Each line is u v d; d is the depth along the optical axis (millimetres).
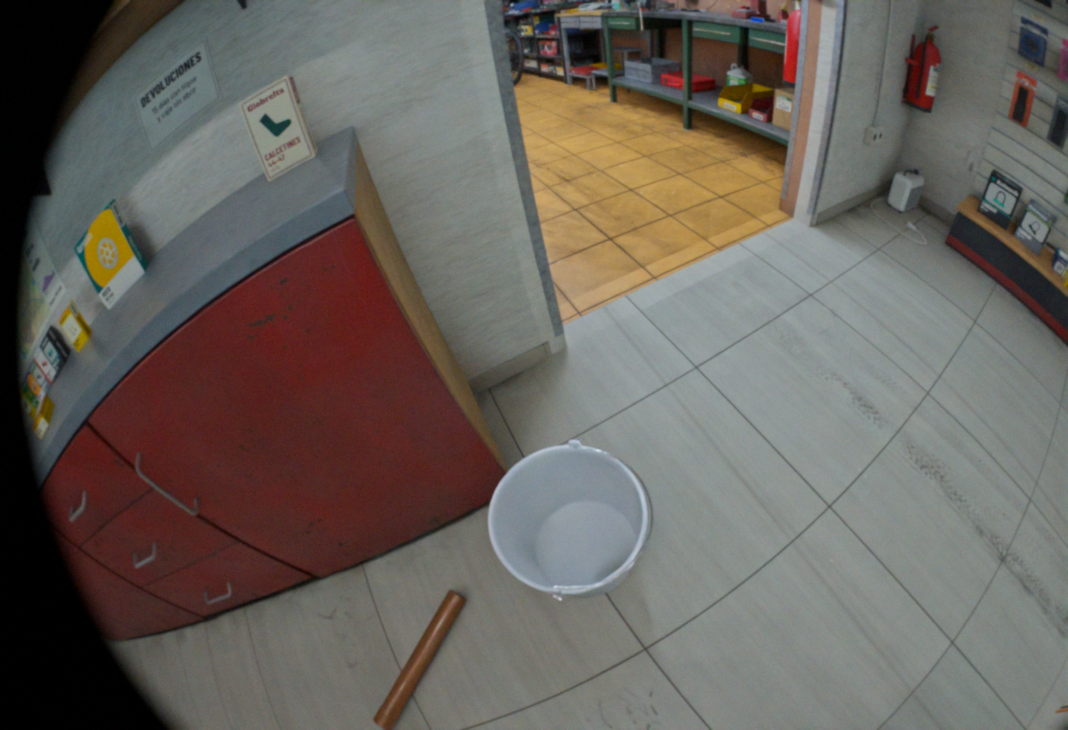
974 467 907
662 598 820
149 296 297
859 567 797
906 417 1077
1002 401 1042
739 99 2521
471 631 762
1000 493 820
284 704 476
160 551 355
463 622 777
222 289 319
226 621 606
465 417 699
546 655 727
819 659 652
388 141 685
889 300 1442
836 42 1159
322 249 386
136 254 351
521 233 1018
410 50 589
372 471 640
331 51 494
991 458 910
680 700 635
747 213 1910
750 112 2286
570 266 1690
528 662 713
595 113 3192
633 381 1270
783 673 646
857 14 1084
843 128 1487
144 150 307
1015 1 729
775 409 1159
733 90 2443
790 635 712
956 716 396
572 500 993
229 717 328
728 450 1083
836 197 1798
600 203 2043
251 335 374
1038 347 1174
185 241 405
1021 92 950
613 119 3033
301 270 382
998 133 1287
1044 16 628
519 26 4881
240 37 346
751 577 832
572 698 649
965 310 1371
